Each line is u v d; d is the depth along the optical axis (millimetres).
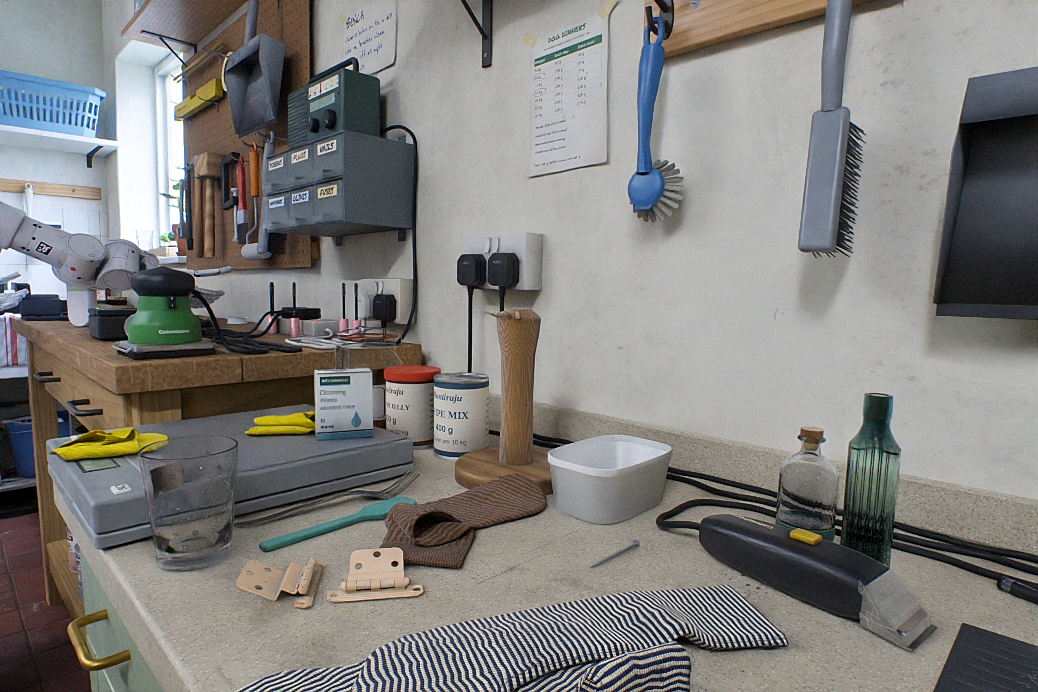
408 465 721
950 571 491
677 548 533
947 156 557
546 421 923
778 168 670
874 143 600
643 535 561
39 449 1760
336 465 651
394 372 828
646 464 601
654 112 775
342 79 1103
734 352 720
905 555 521
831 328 641
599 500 577
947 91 553
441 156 1088
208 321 1488
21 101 2471
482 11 982
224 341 971
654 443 675
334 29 1326
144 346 828
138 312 857
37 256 1237
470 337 977
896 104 584
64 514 648
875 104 597
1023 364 527
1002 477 542
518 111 947
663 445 665
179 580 457
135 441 628
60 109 2570
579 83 854
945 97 554
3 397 2761
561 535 558
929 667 362
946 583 470
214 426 755
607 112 828
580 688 296
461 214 1059
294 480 618
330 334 1205
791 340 671
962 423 562
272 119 1388
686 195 751
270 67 1360
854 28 605
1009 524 527
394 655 342
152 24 1794
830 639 393
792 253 664
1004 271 499
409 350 1107
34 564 2080
